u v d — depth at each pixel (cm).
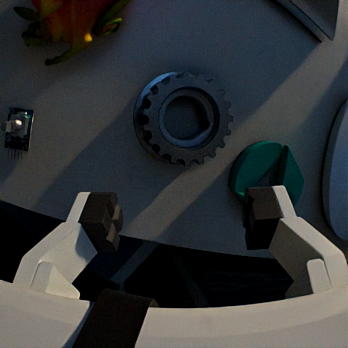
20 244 100.4
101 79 13.2
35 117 12.6
